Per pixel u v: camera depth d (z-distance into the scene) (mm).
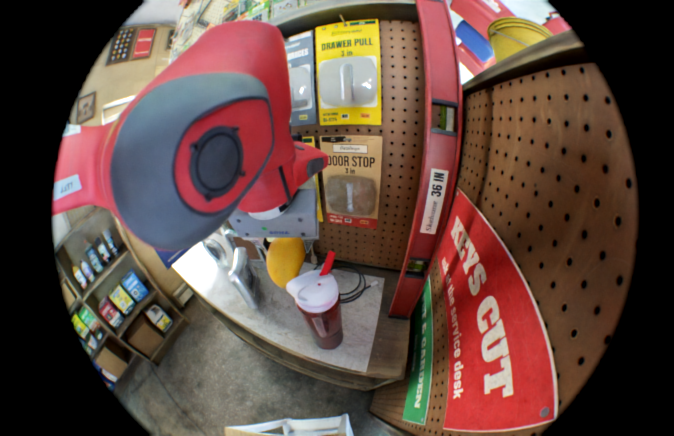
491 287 148
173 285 965
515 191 129
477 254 205
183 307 1015
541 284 69
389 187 388
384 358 283
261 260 523
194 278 442
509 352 70
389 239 458
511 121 118
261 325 347
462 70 1394
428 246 277
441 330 259
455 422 61
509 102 111
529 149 96
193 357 632
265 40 61
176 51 241
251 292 372
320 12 162
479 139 215
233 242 477
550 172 69
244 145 69
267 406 505
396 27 193
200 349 726
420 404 167
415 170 351
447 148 207
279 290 457
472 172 252
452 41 125
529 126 88
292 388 668
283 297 436
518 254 114
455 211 324
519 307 87
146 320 484
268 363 808
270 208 165
